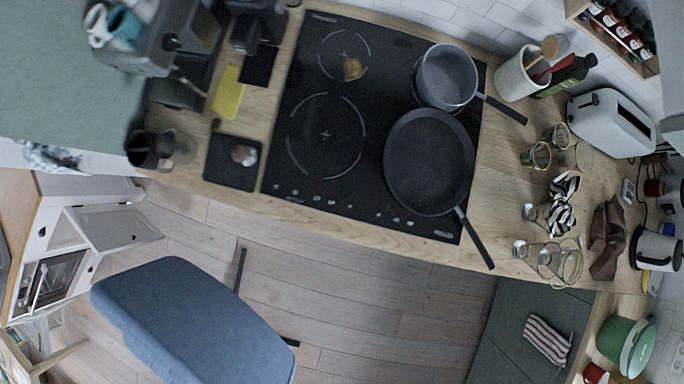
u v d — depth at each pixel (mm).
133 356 1578
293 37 708
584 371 659
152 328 609
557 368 801
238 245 1605
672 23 136
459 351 1574
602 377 598
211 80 691
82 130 464
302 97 696
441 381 1567
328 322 1588
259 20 569
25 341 1457
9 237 715
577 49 504
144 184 1621
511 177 692
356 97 696
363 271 1597
